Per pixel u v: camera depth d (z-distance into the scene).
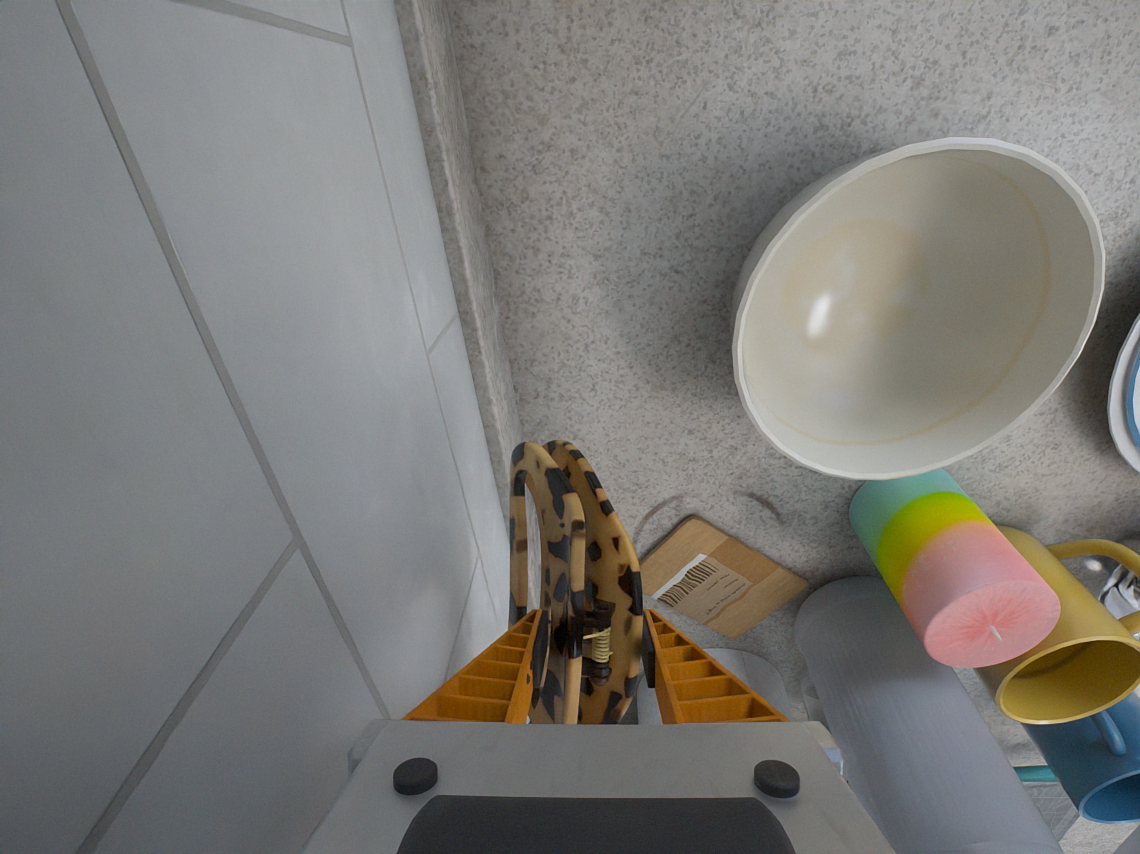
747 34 0.227
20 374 0.061
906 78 0.231
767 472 0.340
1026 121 0.237
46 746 0.060
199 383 0.089
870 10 0.220
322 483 0.125
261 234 0.108
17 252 0.061
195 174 0.090
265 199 0.109
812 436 0.269
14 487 0.059
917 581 0.275
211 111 0.095
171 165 0.085
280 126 0.116
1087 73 0.226
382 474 0.156
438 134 0.208
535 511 0.360
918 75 0.231
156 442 0.079
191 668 0.082
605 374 0.311
